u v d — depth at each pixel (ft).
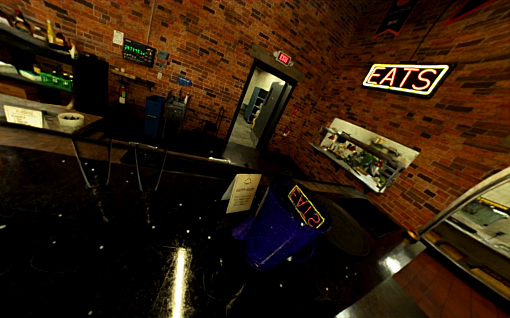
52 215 0.813
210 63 8.558
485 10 4.571
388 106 7.055
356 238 1.896
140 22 6.563
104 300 0.619
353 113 8.919
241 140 14.423
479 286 7.490
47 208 0.830
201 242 1.127
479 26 4.569
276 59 9.297
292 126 12.704
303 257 1.097
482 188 4.268
